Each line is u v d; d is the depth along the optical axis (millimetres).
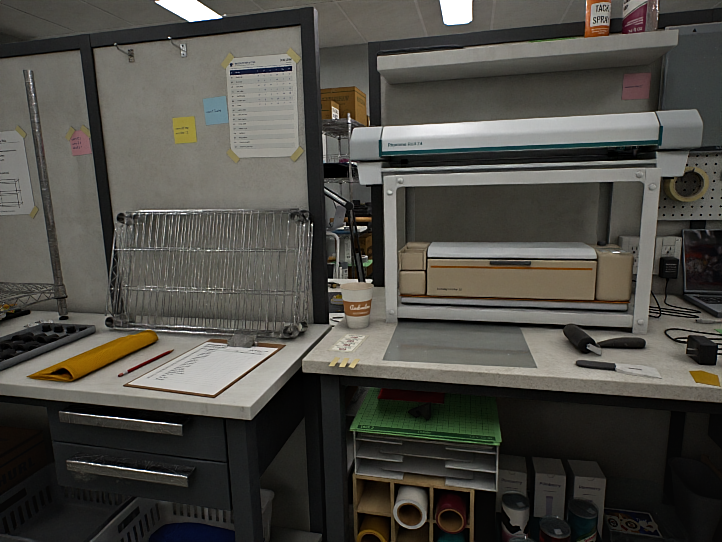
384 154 1304
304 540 1435
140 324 1410
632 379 876
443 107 1575
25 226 1624
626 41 1241
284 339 1281
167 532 1441
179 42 1373
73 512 1583
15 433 1605
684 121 1129
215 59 1357
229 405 904
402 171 1316
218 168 1416
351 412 2237
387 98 1612
